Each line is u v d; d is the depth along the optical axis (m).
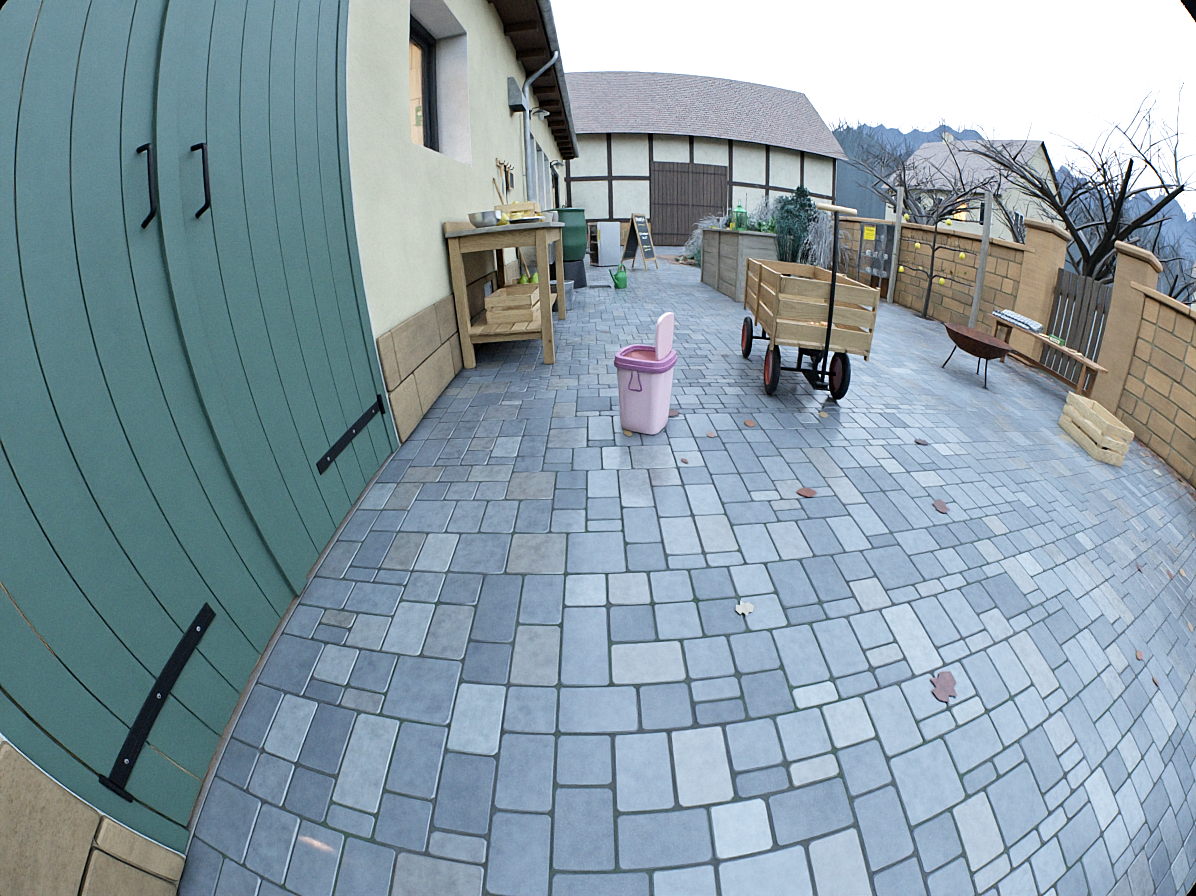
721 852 0.448
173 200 0.429
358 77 0.949
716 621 0.878
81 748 0.172
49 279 0.202
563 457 1.519
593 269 7.036
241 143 0.575
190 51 0.293
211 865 0.274
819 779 0.527
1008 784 0.359
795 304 1.587
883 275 5.253
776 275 1.581
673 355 1.543
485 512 1.255
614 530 1.170
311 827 0.432
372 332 1.388
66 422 0.281
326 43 0.721
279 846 0.375
